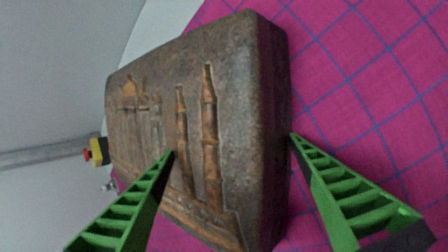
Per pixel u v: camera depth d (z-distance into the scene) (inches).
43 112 12.70
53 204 15.23
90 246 2.67
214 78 4.24
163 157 5.09
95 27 9.85
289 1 4.72
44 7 6.20
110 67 13.90
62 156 18.43
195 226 5.64
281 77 4.68
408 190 3.18
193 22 7.47
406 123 3.21
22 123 11.58
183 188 5.45
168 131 5.62
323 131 4.74
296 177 5.42
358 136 4.10
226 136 4.29
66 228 14.89
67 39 9.13
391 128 3.49
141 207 3.27
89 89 14.50
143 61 6.97
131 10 10.39
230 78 4.04
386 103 3.52
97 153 17.43
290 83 5.12
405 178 3.25
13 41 6.09
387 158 3.60
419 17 2.46
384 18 3.13
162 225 12.51
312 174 3.43
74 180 18.60
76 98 14.33
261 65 3.86
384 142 3.64
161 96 5.71
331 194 2.73
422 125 2.90
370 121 3.85
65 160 18.92
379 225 2.18
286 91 5.00
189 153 5.07
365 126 3.96
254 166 4.09
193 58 4.68
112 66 13.94
